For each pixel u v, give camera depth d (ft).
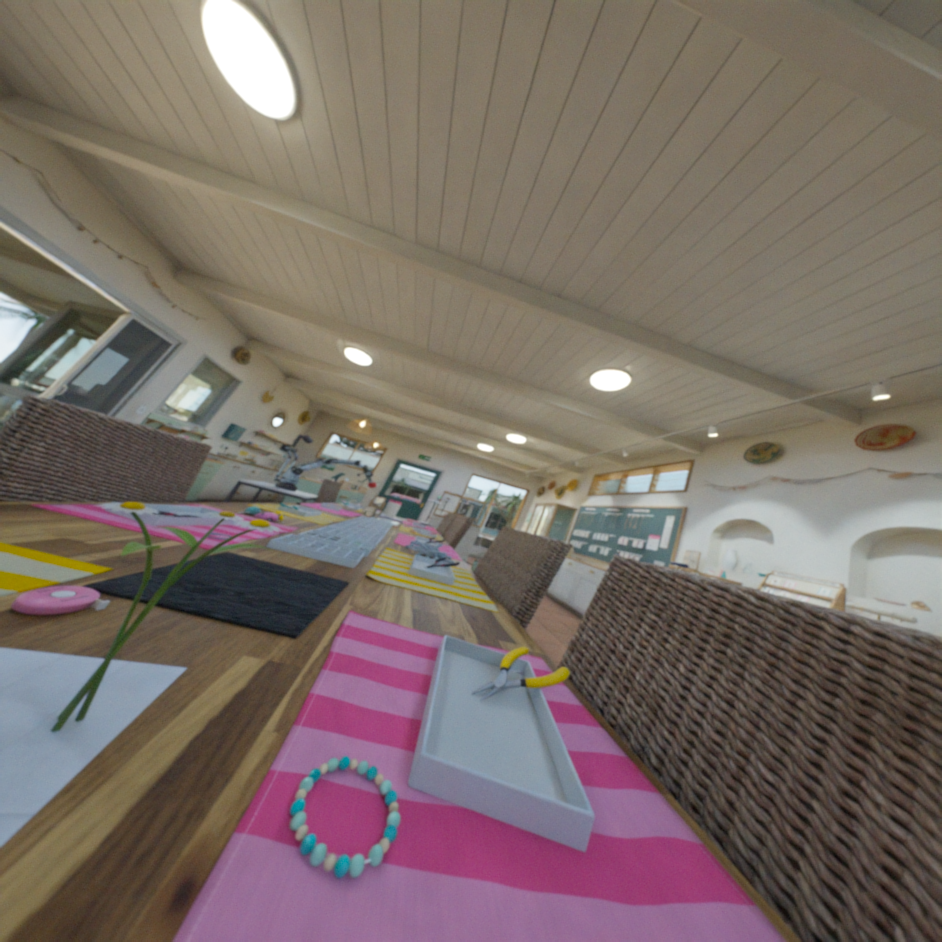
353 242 5.730
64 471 1.996
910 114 2.665
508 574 2.911
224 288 9.006
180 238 7.634
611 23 2.871
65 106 5.092
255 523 0.618
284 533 2.830
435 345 9.346
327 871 0.465
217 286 8.982
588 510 15.628
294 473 7.693
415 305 7.752
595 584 12.317
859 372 6.045
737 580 7.763
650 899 0.555
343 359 12.289
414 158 4.443
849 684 0.775
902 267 4.140
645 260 5.000
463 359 9.719
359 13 3.229
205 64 4.019
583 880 0.557
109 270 7.432
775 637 0.964
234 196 5.436
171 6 3.574
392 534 5.049
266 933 0.390
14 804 0.450
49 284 10.600
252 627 1.090
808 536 6.867
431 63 3.448
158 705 0.680
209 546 1.853
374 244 5.706
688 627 1.200
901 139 3.079
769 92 3.014
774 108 3.104
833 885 0.623
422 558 3.253
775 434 8.687
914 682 0.696
